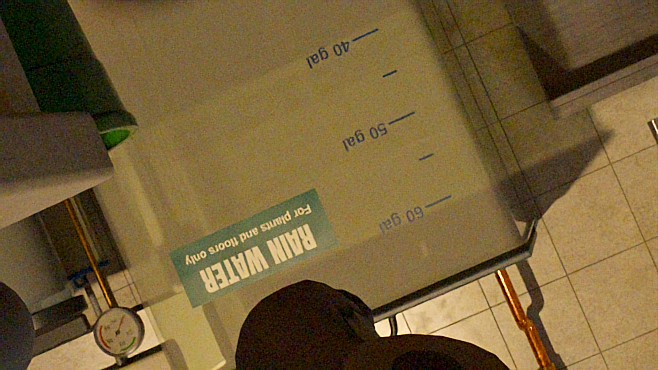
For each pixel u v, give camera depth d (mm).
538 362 2768
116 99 1021
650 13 2757
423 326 2846
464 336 2836
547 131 2798
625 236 2786
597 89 2606
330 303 181
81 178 796
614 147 2782
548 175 2801
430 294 2259
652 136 2771
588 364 2805
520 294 2818
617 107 2778
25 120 746
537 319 2815
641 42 2761
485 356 169
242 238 2306
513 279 2818
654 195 2775
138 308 2924
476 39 2810
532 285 2814
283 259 2298
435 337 172
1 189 683
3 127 714
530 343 2768
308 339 175
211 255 2314
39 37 972
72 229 2692
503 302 2823
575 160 2793
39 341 2552
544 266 2809
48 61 969
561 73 2784
